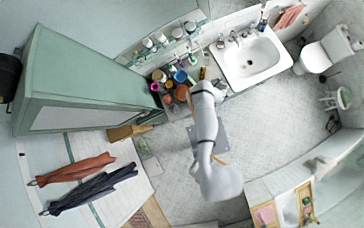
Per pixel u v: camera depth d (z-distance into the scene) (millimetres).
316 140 1269
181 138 1859
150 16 533
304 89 1369
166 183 1890
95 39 510
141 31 606
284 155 1422
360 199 465
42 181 595
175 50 897
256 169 1530
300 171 1084
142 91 918
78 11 333
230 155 1651
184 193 1799
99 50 589
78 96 387
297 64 1261
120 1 390
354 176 697
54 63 317
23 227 314
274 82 1517
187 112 1006
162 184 1909
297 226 819
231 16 705
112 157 1406
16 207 348
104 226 905
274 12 737
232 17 717
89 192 900
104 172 1253
